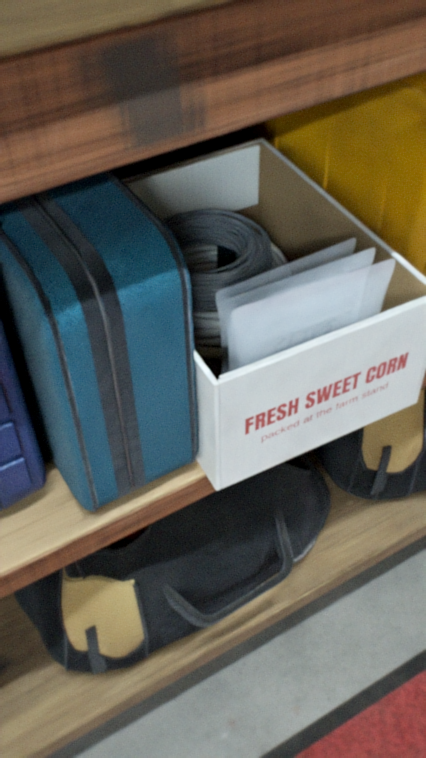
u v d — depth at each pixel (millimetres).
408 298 599
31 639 839
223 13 330
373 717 913
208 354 664
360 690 941
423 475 907
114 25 296
